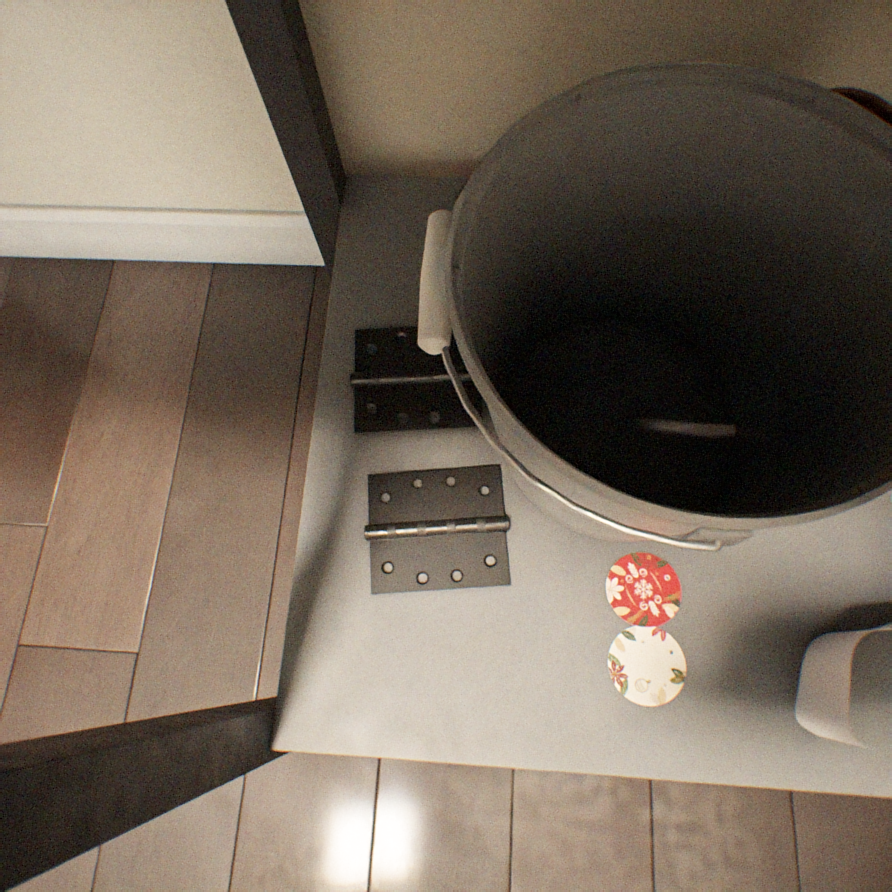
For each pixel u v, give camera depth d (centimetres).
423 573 57.5
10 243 92.9
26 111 71.1
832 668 49.7
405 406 62.1
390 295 66.5
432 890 69.4
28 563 81.8
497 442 36.0
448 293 36.6
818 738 52.6
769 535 57.6
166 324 91.5
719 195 48.6
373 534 57.8
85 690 76.9
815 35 57.1
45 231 89.6
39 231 89.7
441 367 63.2
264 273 93.4
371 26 58.9
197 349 90.2
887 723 52.7
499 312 51.7
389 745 53.6
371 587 57.1
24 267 95.3
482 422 36.5
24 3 58.8
